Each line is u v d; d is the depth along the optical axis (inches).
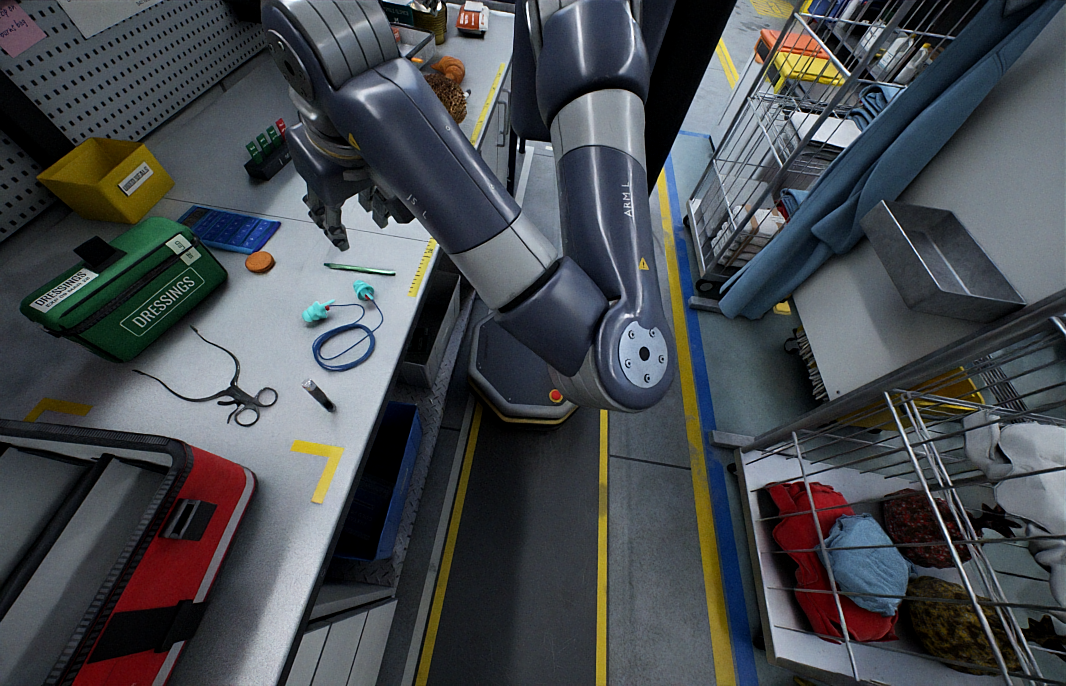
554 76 12.59
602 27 11.85
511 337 53.82
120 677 11.51
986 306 29.53
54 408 19.28
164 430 19.19
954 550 26.09
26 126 24.00
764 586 42.66
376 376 21.91
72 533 13.50
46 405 19.33
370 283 25.71
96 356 21.05
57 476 16.21
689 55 20.23
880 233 34.86
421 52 42.74
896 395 47.91
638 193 12.21
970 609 37.66
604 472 54.27
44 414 19.10
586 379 11.30
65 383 20.06
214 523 14.85
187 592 13.77
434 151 9.33
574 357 11.16
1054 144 28.92
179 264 21.19
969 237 33.48
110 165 28.00
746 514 47.79
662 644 44.00
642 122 12.86
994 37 30.86
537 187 91.04
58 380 20.12
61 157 25.96
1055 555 23.08
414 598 44.30
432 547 47.34
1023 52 31.83
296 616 15.59
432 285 57.18
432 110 9.40
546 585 46.03
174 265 20.97
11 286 23.05
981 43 31.32
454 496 50.70
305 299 24.48
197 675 14.36
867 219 36.49
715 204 74.71
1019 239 30.10
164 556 12.65
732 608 46.59
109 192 24.79
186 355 21.57
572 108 12.50
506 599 44.89
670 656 43.45
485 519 49.48
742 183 74.72
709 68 142.19
